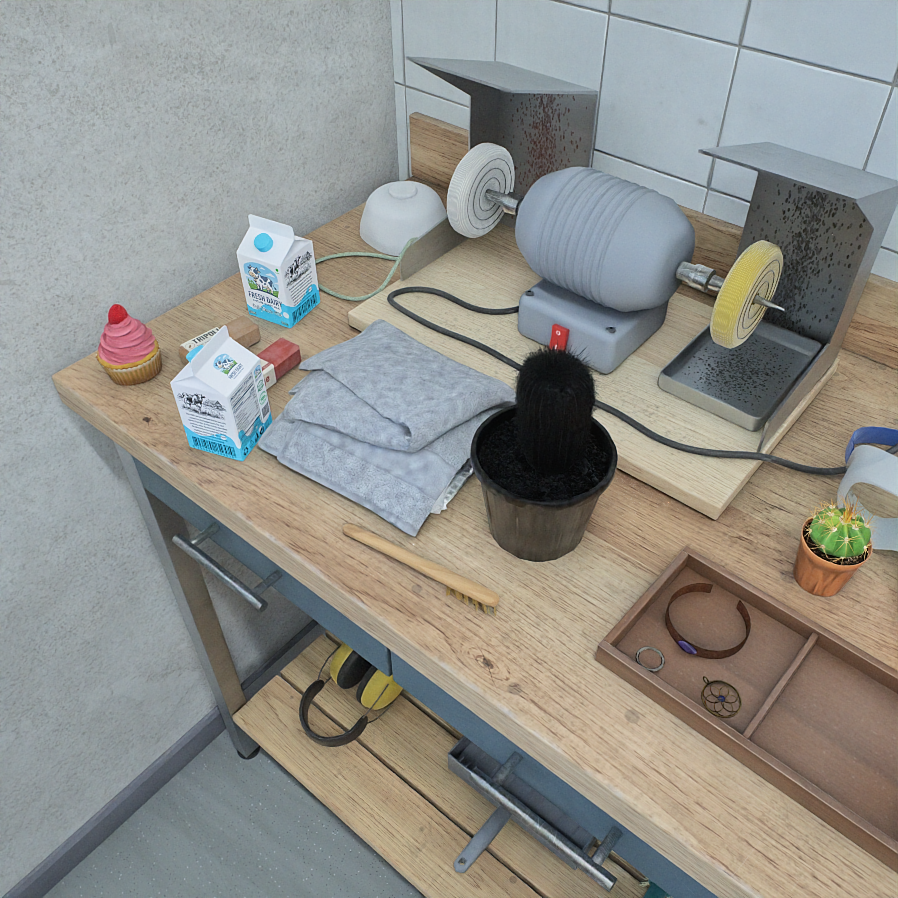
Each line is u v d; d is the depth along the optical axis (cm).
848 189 66.6
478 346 90.6
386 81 116.8
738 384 86.0
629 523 76.5
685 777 59.9
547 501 65.7
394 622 69.2
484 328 93.7
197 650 131.8
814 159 77.3
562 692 64.7
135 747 141.4
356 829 129.3
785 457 82.3
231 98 98.7
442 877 124.3
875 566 73.0
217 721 155.7
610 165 102.6
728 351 89.9
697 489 76.4
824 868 55.6
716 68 87.9
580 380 63.1
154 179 95.6
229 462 82.3
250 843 144.4
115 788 142.3
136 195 94.8
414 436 73.8
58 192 87.6
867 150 82.8
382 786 133.9
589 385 64.4
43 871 135.7
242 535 79.9
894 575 72.3
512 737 65.3
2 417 94.3
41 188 86.0
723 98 89.1
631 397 85.4
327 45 106.0
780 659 65.9
